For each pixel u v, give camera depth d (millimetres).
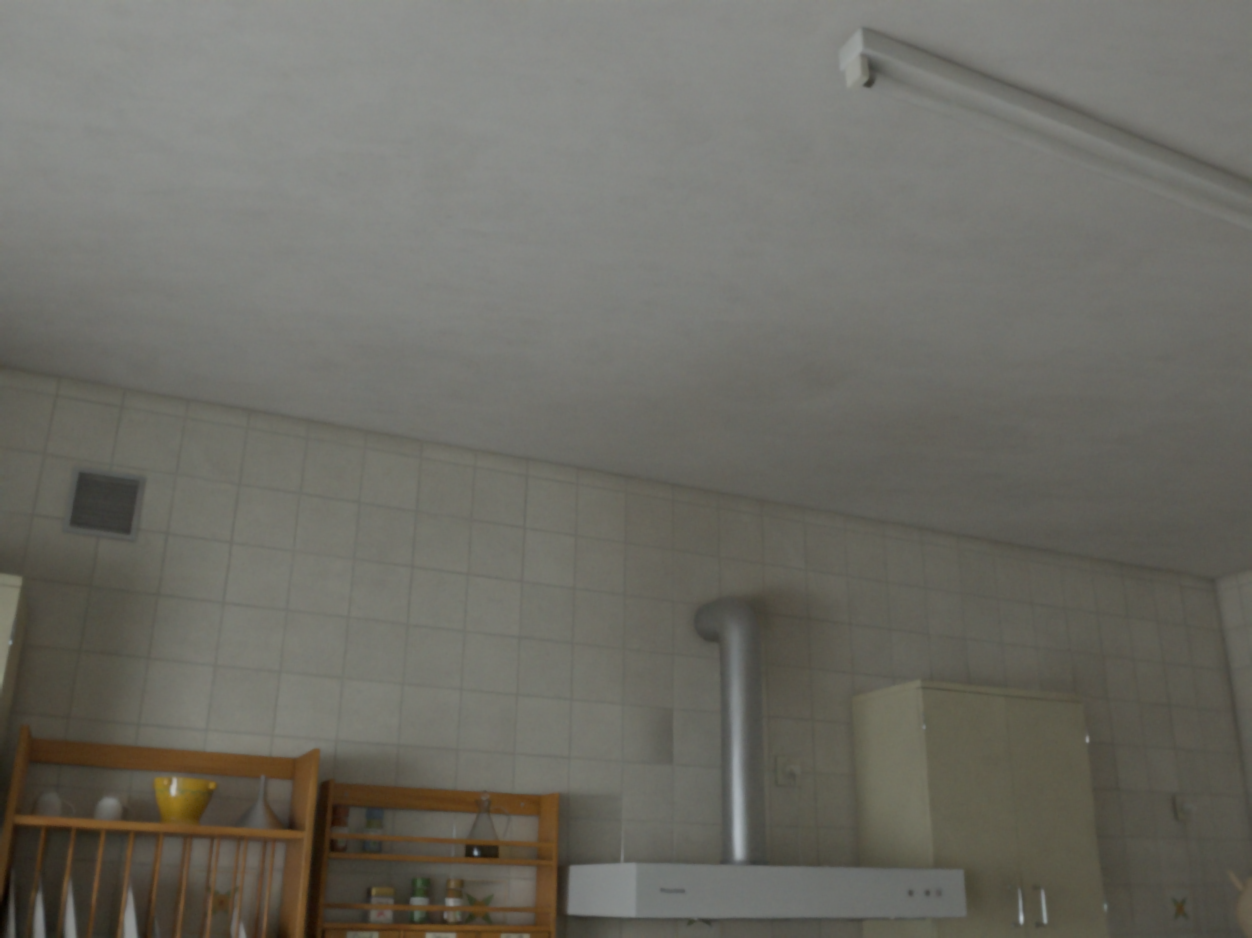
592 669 3037
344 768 2687
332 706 2721
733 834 2852
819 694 3313
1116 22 1553
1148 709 3859
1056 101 1715
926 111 1747
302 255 2171
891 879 2686
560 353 2549
